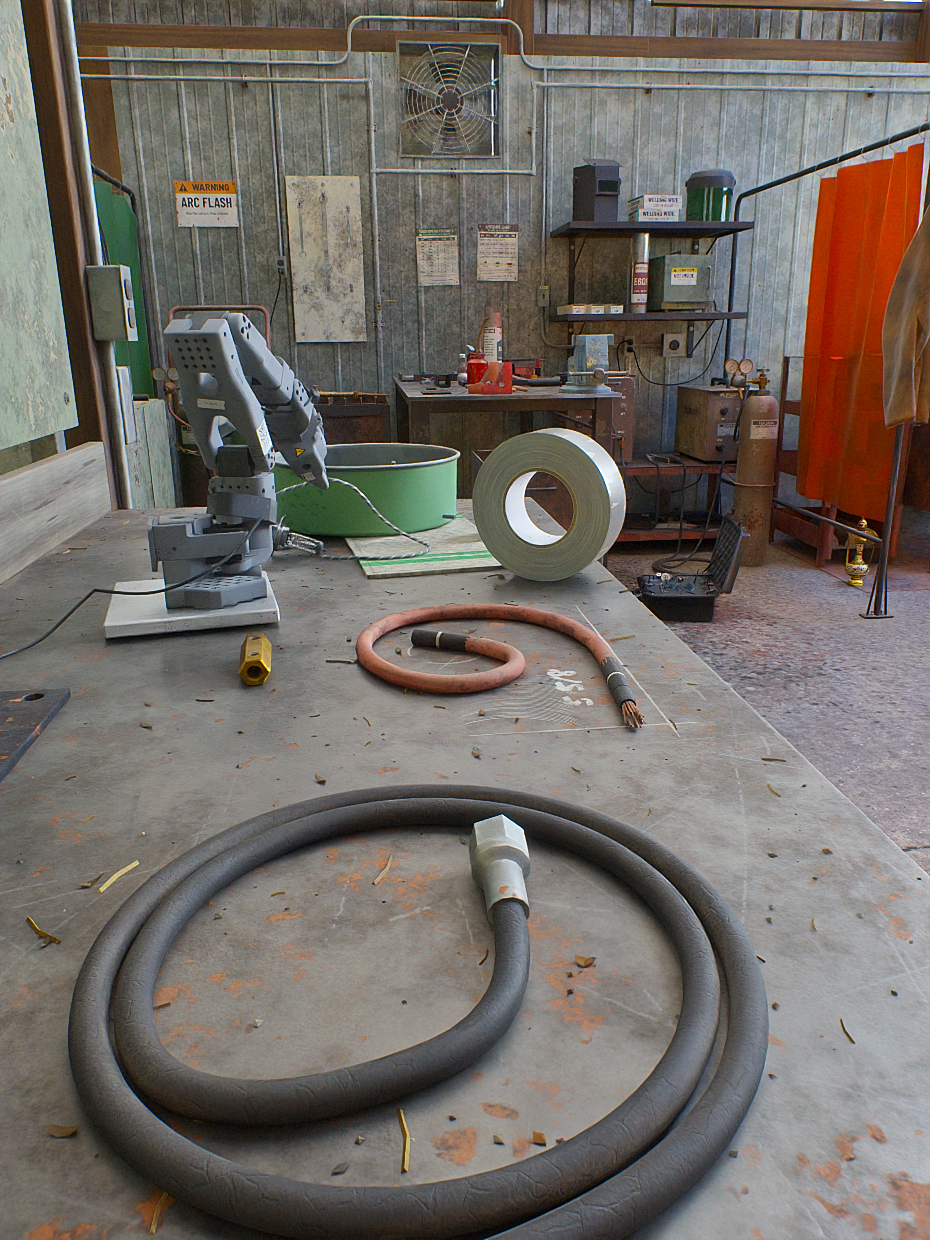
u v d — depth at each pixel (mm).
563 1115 293
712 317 4577
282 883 419
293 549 1083
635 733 573
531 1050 320
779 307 5082
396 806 462
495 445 5128
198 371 762
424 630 736
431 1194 252
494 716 601
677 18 4774
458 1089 303
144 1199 266
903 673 3069
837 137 4854
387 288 4821
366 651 690
